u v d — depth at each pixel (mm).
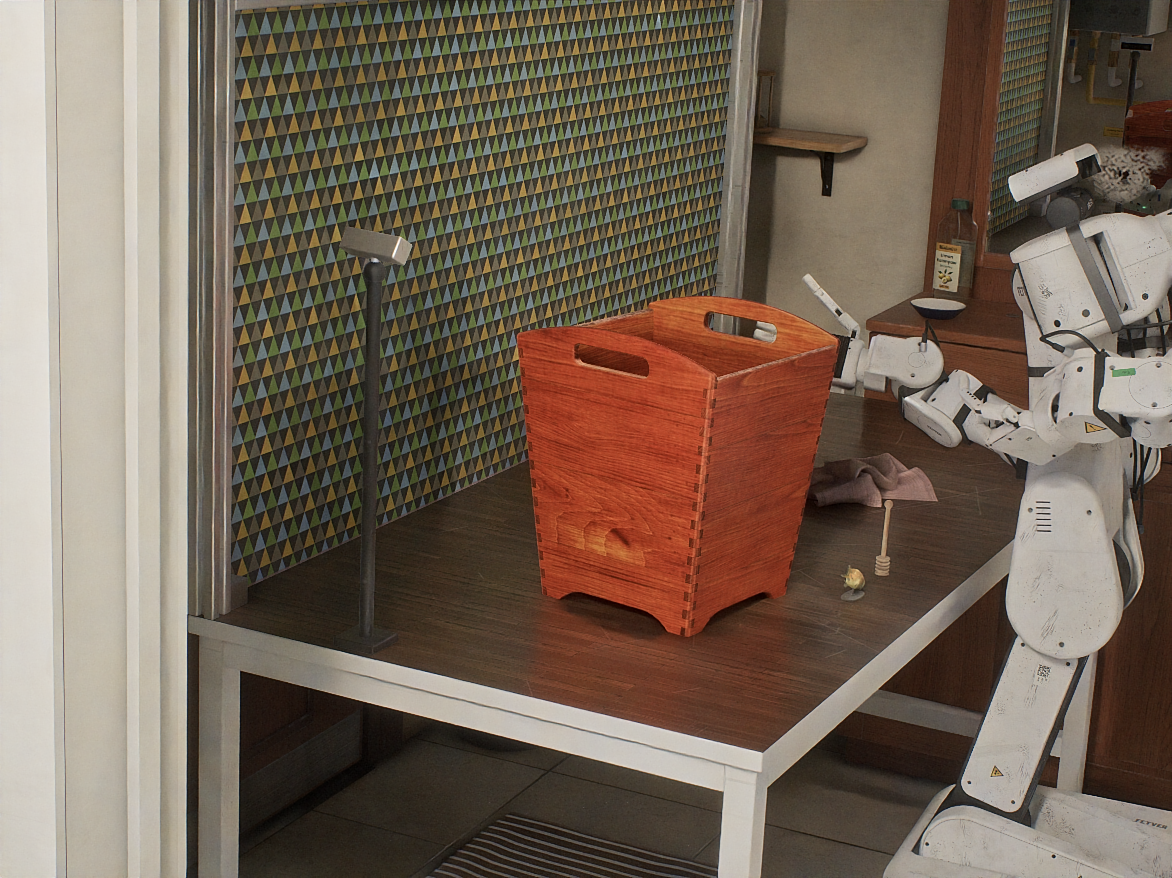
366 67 3055
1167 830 3376
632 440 2862
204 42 2698
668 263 4053
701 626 2919
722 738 2579
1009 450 2892
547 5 3486
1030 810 3339
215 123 2706
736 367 3090
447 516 3356
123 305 1739
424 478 3383
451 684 2722
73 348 1691
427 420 3363
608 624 2932
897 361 3424
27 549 1717
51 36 1612
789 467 2985
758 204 4686
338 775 4329
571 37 3575
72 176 1658
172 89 1752
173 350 1808
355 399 3170
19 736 1763
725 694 2712
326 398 3101
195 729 3832
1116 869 3156
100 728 1800
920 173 4518
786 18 4572
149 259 1740
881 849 4142
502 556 3185
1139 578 3212
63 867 1785
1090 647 3072
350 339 3132
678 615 2897
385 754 4426
